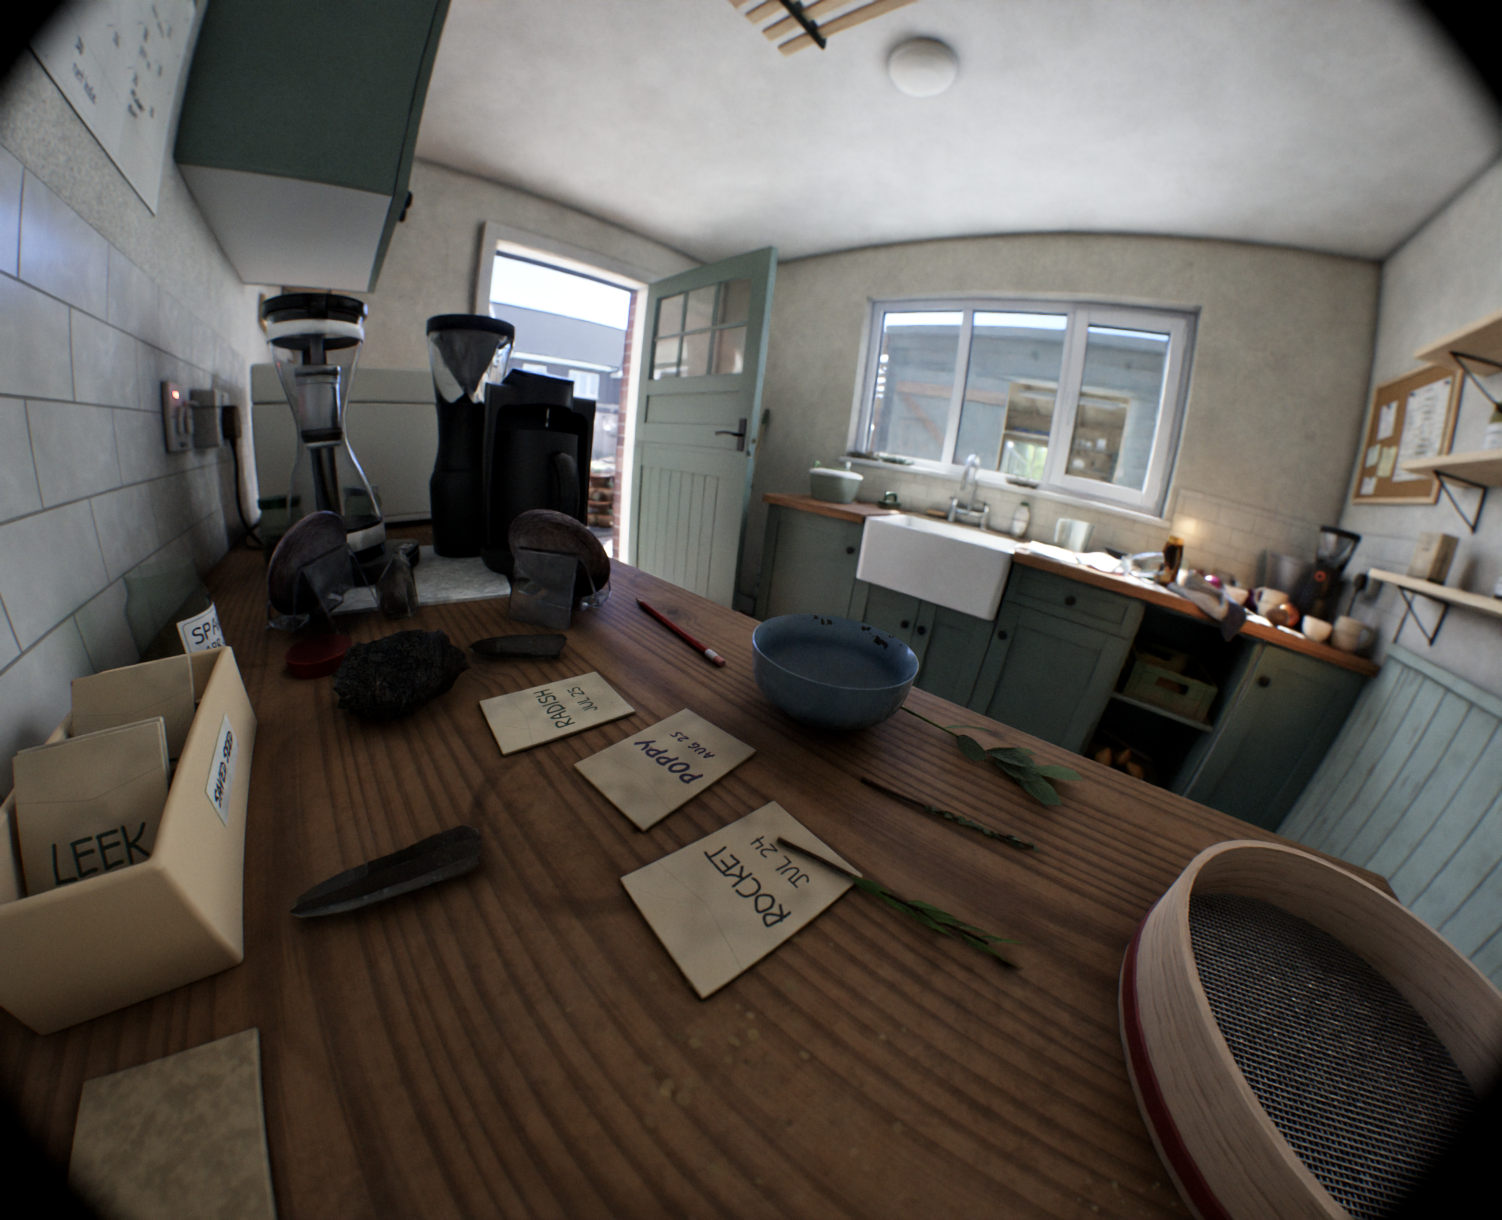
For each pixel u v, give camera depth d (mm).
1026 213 1309
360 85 280
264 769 168
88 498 152
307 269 543
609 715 285
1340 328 738
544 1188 59
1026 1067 95
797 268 2268
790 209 1697
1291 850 122
